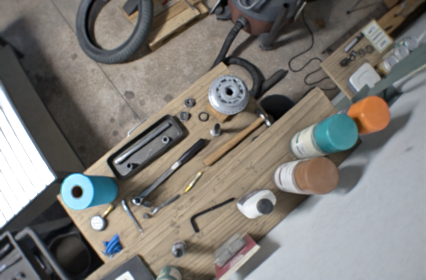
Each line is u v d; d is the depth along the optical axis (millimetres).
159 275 544
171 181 1090
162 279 506
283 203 629
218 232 615
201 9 1986
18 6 2028
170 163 1100
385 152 494
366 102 462
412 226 264
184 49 2014
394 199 339
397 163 417
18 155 1149
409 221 276
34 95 1686
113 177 1083
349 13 2126
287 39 2060
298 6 1677
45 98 1923
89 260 1543
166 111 1128
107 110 1929
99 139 1898
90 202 809
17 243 981
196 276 599
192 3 1950
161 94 1960
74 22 2019
